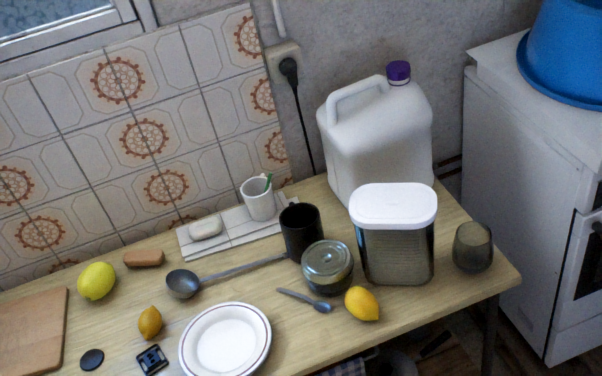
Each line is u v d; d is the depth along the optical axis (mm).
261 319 1176
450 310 1161
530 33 1323
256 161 1445
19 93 1139
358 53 1366
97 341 1237
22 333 1269
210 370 1126
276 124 1396
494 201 1578
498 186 1525
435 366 1640
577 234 1264
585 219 1224
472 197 1703
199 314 1211
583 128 1157
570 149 1175
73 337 1255
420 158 1314
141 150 1312
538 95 1257
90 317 1288
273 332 1180
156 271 1355
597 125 1157
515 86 1294
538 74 1273
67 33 1107
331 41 1321
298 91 1373
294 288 1252
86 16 1107
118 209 1390
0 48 1082
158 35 1164
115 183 1342
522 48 1388
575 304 1450
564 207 1270
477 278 1193
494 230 1643
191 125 1317
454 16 1396
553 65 1226
